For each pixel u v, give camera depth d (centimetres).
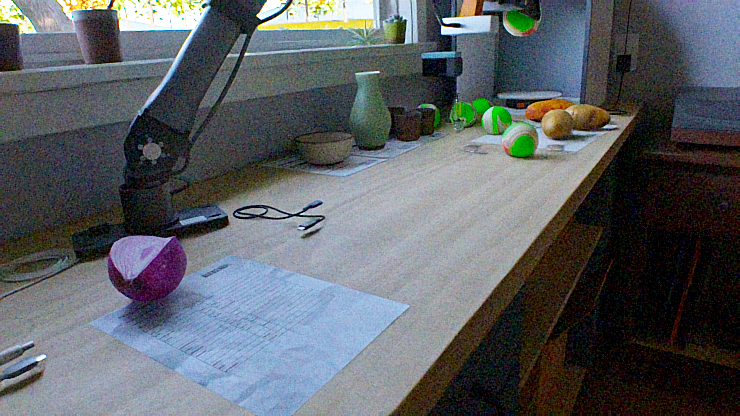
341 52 112.0
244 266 52.6
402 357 36.1
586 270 140.3
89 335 40.9
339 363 35.7
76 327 42.2
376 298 44.6
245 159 98.0
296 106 108.4
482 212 65.1
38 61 68.3
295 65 104.3
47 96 64.8
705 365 135.8
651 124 160.9
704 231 126.4
